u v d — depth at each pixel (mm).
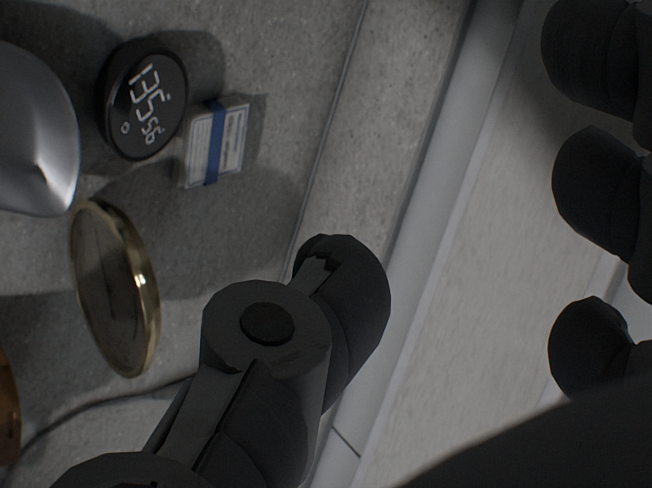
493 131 591
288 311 108
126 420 692
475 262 605
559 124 553
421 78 659
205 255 680
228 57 602
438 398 633
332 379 110
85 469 78
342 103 717
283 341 102
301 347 102
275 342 102
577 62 107
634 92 101
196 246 667
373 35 690
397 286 700
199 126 588
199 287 692
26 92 476
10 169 491
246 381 95
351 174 714
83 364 623
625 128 520
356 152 709
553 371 131
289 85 668
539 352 572
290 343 103
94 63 513
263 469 89
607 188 118
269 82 648
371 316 120
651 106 98
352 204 715
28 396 590
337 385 112
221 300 107
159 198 611
